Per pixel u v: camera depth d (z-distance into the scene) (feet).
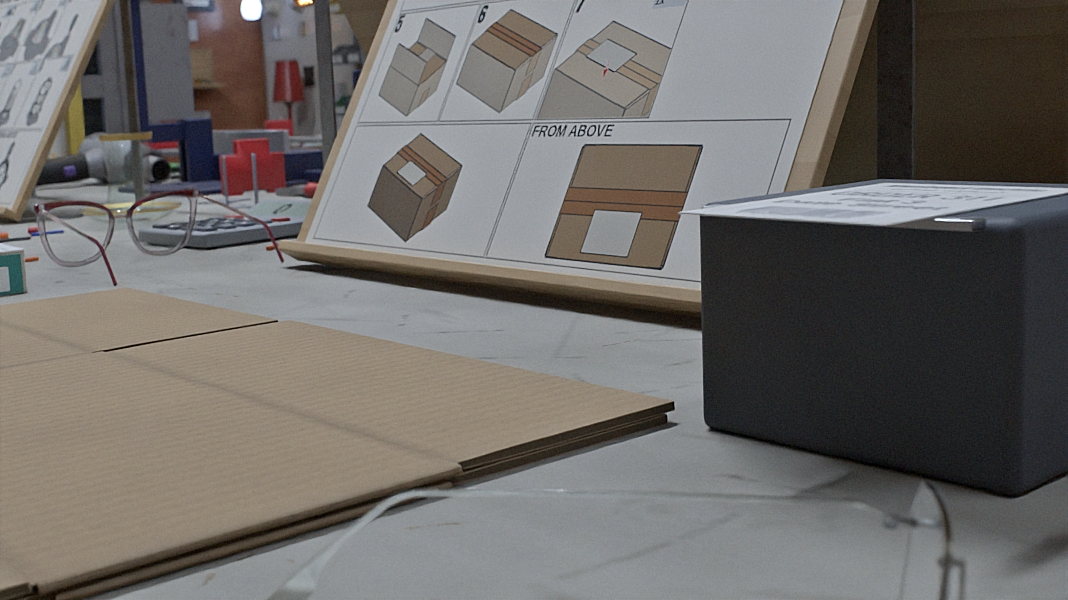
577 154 2.480
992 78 2.648
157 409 1.593
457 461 1.315
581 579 1.049
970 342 1.205
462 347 2.025
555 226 2.446
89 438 1.468
